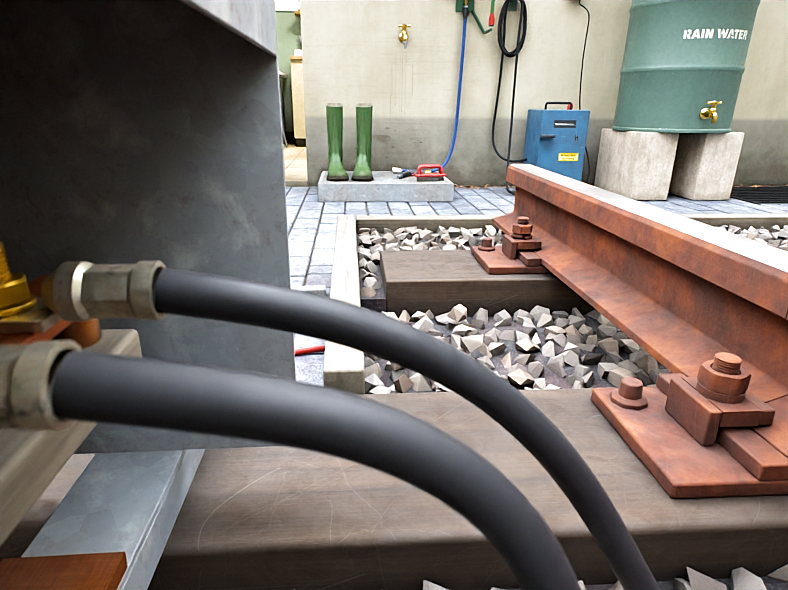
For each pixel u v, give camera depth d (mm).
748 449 465
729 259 563
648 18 2603
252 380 127
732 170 2764
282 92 5994
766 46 3066
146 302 178
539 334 952
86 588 303
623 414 544
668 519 430
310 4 2821
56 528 361
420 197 2689
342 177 2684
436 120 3067
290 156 4786
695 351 626
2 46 334
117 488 398
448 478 133
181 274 184
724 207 2621
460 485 134
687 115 2604
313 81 2949
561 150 2885
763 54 3080
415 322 946
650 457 481
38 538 353
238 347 414
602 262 900
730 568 440
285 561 404
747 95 3151
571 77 3043
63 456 182
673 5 2503
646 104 2682
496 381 210
